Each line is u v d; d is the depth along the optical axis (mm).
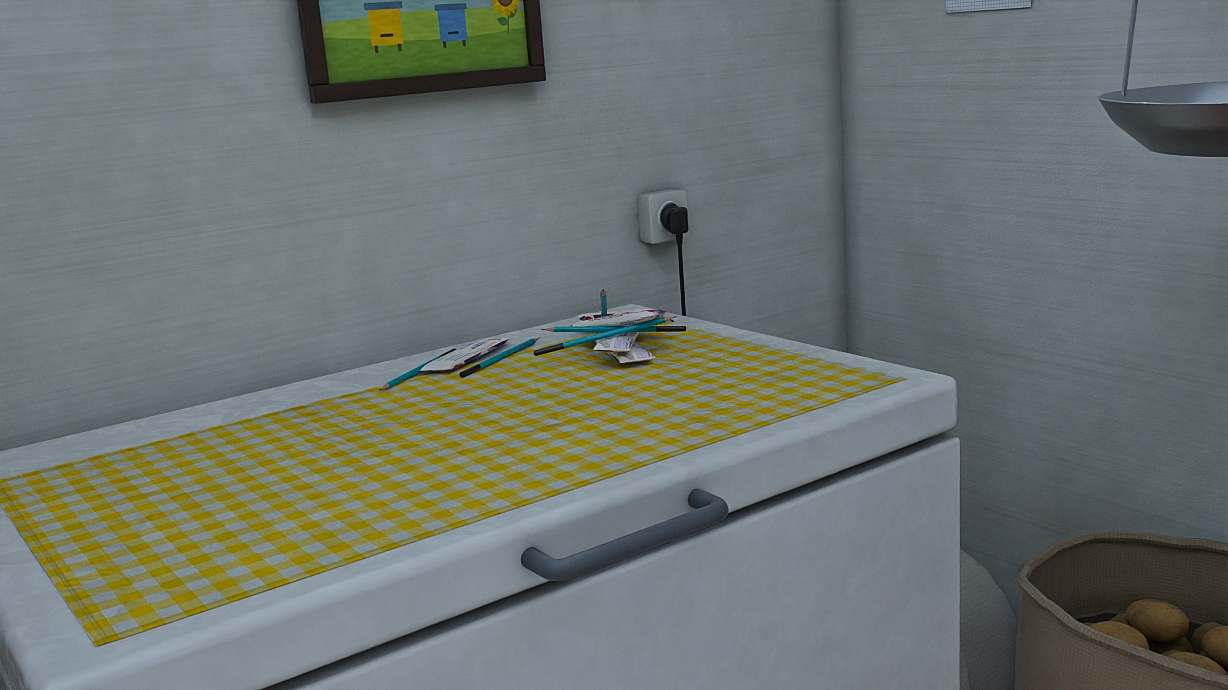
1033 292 1811
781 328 2049
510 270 1711
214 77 1425
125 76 1367
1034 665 1483
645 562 1078
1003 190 1817
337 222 1546
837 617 1247
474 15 1590
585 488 1062
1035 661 1479
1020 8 1729
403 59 1541
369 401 1371
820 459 1192
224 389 1494
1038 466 1869
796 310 2063
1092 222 1707
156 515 1072
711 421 1213
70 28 1325
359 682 924
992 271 1864
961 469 1997
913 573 1310
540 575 975
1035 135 1752
